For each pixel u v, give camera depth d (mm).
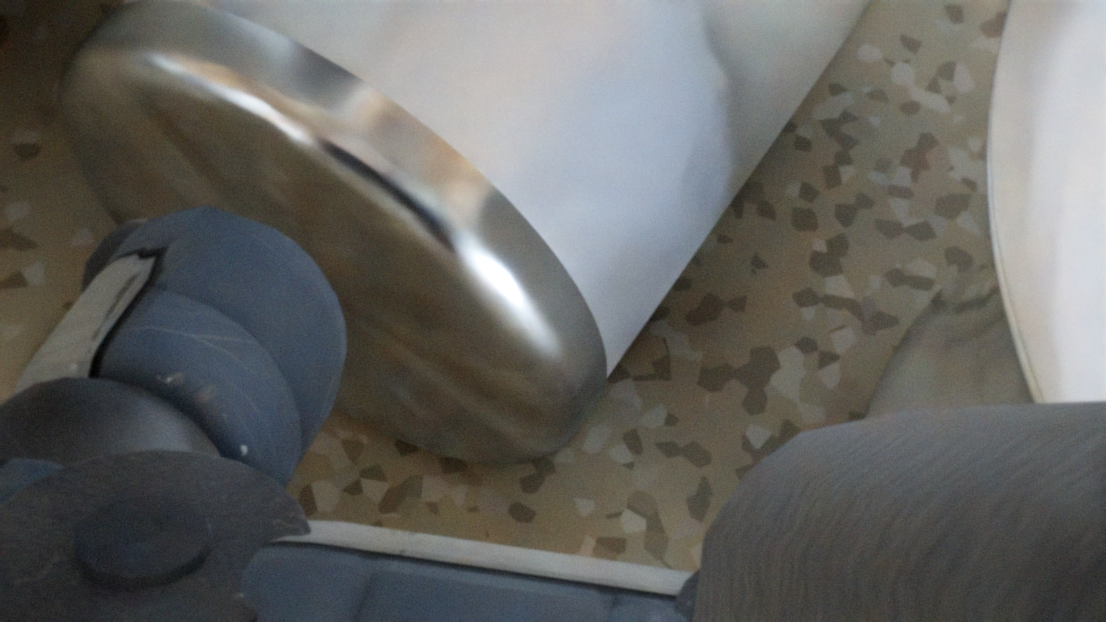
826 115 257
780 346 244
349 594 119
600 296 201
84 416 150
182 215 172
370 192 190
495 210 192
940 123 259
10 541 123
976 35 264
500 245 192
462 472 234
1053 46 171
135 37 197
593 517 234
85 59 203
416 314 203
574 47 197
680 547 233
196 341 159
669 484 236
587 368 203
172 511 124
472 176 191
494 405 209
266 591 119
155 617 118
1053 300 163
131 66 197
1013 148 168
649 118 201
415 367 212
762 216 251
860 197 253
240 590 120
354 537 123
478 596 118
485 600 118
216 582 120
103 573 120
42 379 158
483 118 193
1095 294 163
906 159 256
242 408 158
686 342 243
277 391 162
